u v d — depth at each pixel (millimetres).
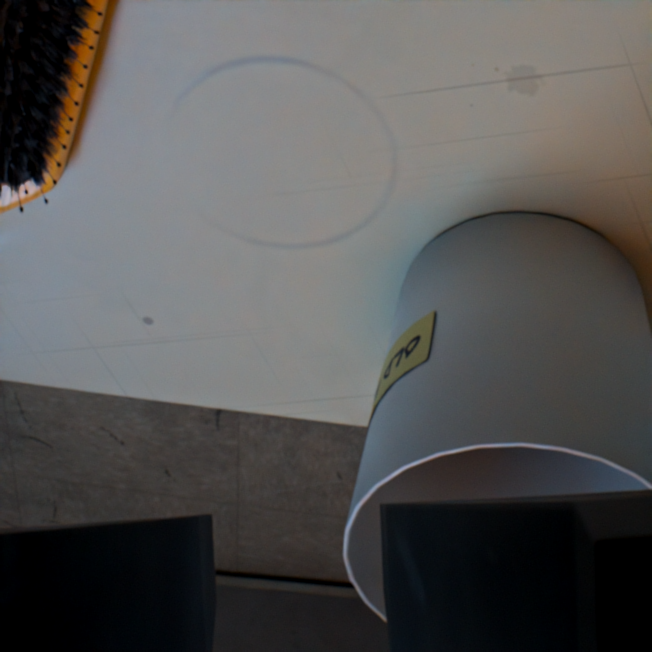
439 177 447
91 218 471
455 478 457
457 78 425
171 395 515
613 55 416
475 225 449
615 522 71
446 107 432
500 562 90
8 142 427
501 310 404
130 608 104
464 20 414
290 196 457
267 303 484
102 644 97
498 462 467
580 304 410
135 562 106
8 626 79
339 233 464
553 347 389
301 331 490
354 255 468
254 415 1620
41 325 502
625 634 69
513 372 378
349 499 1686
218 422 1633
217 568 1789
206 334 496
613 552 69
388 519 128
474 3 411
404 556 121
